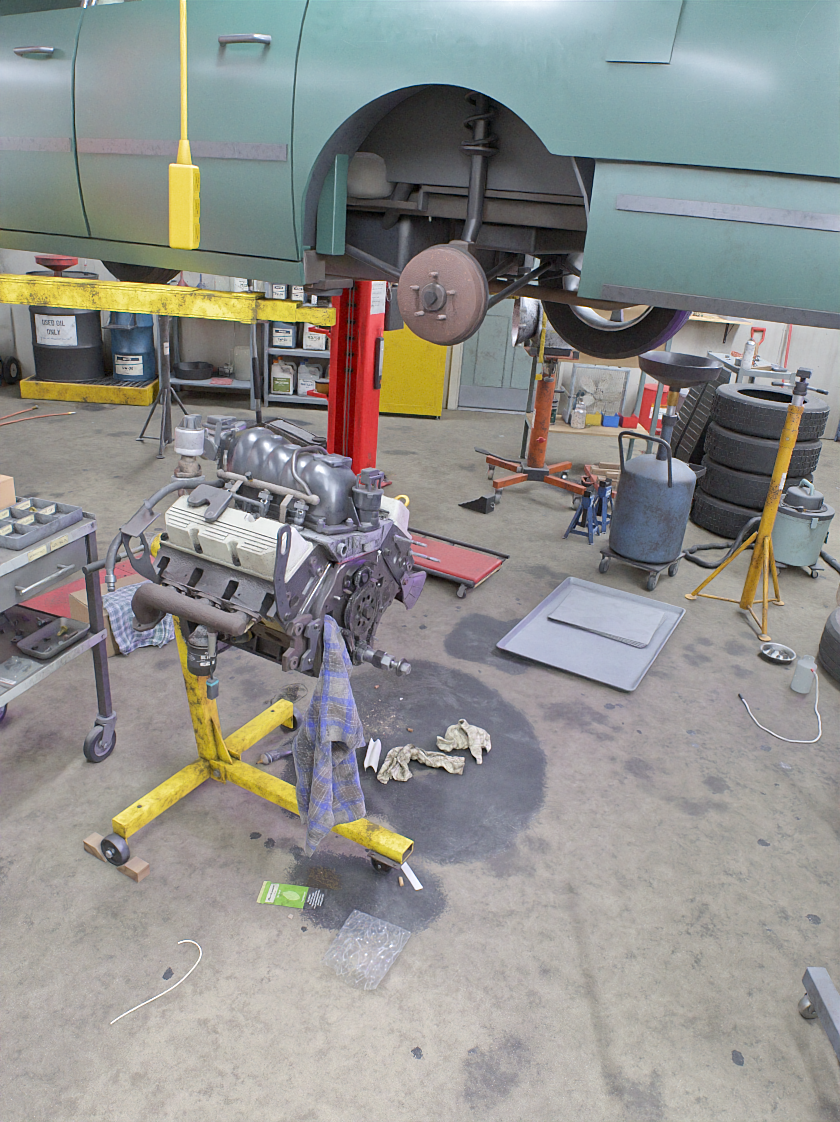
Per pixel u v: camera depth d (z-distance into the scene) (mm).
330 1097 1745
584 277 1920
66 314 6669
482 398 7697
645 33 1692
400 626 3729
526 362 7564
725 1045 1922
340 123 2060
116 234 2592
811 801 2792
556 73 1789
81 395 6896
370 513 2021
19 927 2078
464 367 7581
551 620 3891
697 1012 2003
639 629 3832
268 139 2175
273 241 2305
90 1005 1896
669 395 4077
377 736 2961
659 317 3347
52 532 2300
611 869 2439
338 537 1963
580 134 1804
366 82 1997
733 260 1759
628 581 4373
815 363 7465
